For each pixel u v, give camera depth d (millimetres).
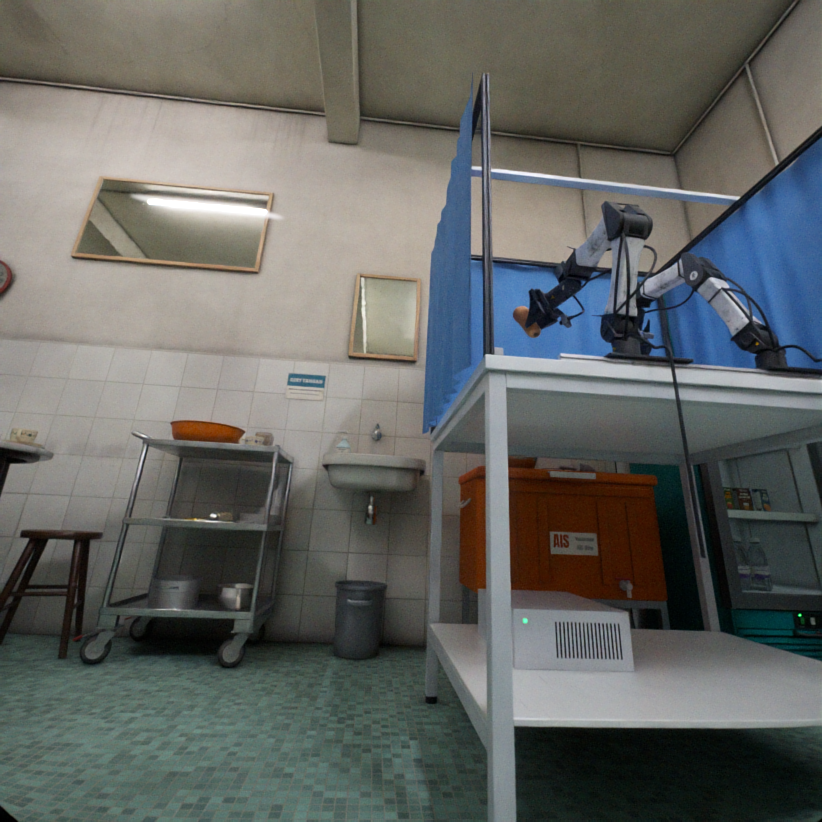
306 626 2162
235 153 3100
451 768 1076
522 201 3188
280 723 1272
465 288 1141
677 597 2065
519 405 1230
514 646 1080
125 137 3060
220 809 881
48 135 3006
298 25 2707
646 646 1350
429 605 1564
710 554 1885
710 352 1815
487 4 2553
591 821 898
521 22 2635
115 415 2417
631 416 1290
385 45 2797
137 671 1636
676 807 953
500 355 973
